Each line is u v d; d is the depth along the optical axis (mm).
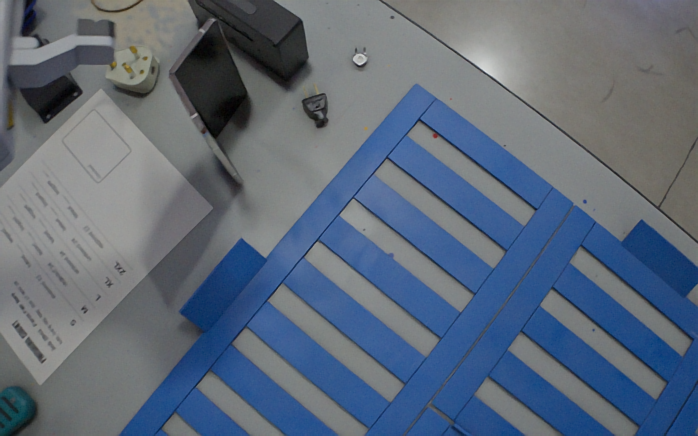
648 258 553
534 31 1630
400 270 554
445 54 613
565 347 537
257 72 607
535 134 592
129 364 535
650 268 554
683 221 1496
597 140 1549
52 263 557
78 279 553
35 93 567
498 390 531
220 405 527
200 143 588
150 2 630
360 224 569
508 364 533
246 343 541
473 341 538
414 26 621
